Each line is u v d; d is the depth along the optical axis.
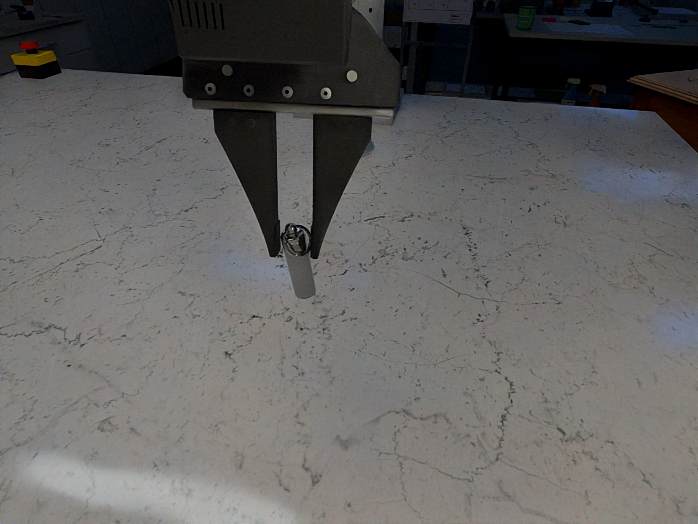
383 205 0.609
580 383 0.372
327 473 0.308
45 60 1.094
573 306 0.448
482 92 3.269
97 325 0.421
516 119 0.892
